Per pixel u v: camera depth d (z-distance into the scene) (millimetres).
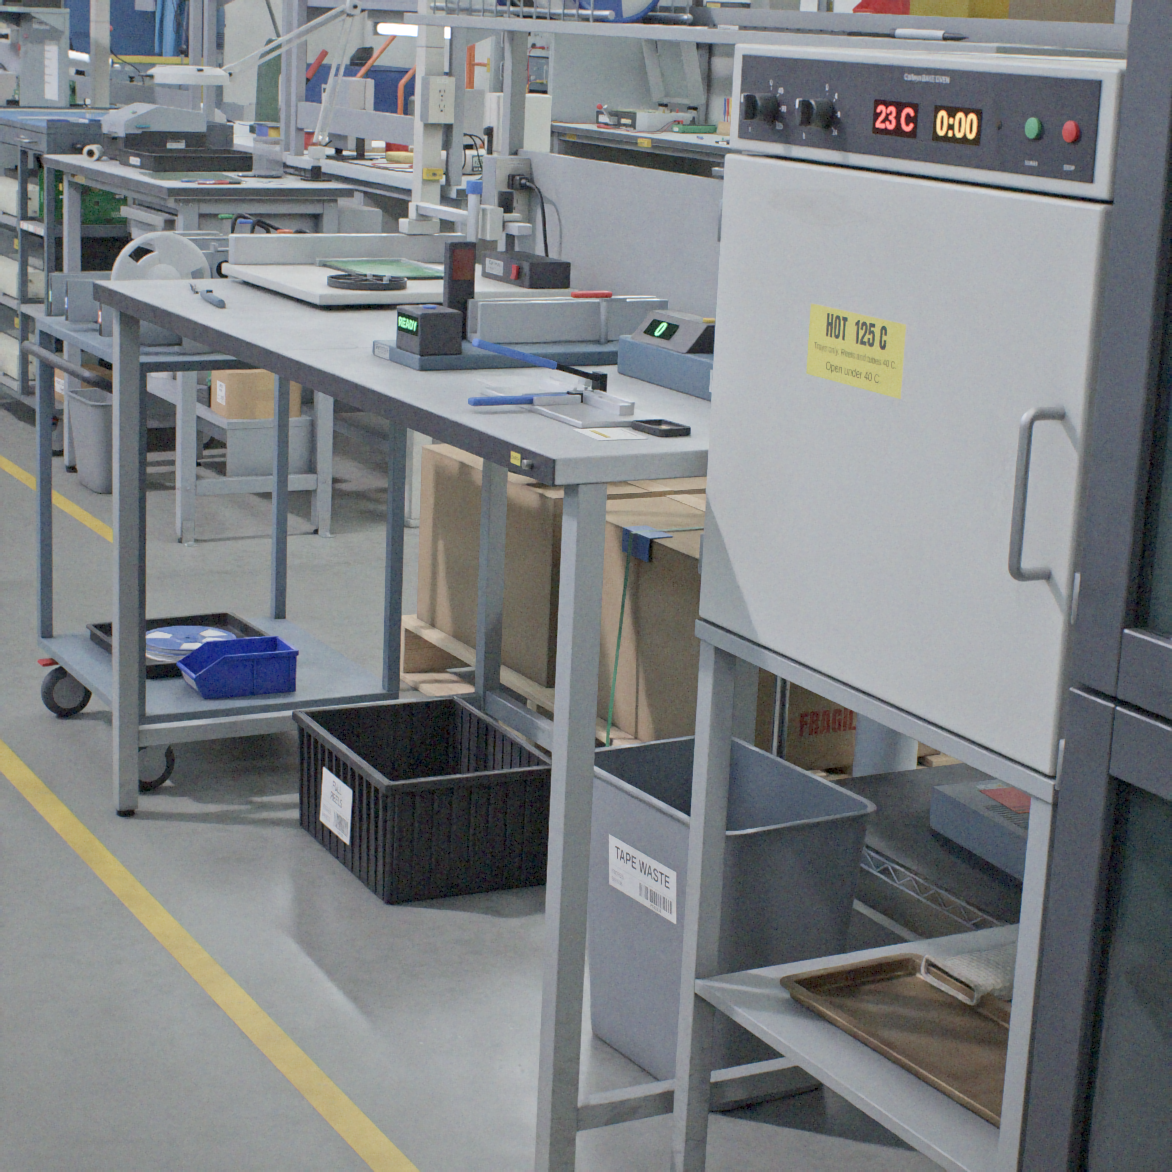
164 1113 3014
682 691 4068
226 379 6205
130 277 4161
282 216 6125
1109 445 1987
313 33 6161
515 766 3948
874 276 2294
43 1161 2874
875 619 2333
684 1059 2730
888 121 2261
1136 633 1975
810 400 2405
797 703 4042
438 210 4009
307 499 6763
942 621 2238
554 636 4493
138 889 3764
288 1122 3007
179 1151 2917
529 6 3767
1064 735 2113
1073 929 2071
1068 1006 2083
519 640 4589
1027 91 2081
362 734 4104
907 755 3971
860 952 2795
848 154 2326
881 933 3321
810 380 2402
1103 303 2026
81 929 3594
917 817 3713
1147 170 1923
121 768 4068
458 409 2809
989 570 2171
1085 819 2047
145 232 6240
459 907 3755
